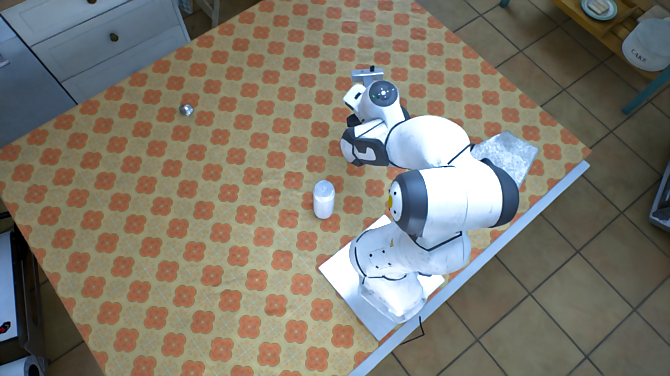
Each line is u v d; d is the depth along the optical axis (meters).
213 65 1.684
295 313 1.326
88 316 1.304
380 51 1.737
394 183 0.743
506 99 1.663
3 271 1.835
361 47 1.742
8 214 1.973
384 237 0.968
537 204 1.497
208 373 1.252
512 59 2.654
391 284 1.228
